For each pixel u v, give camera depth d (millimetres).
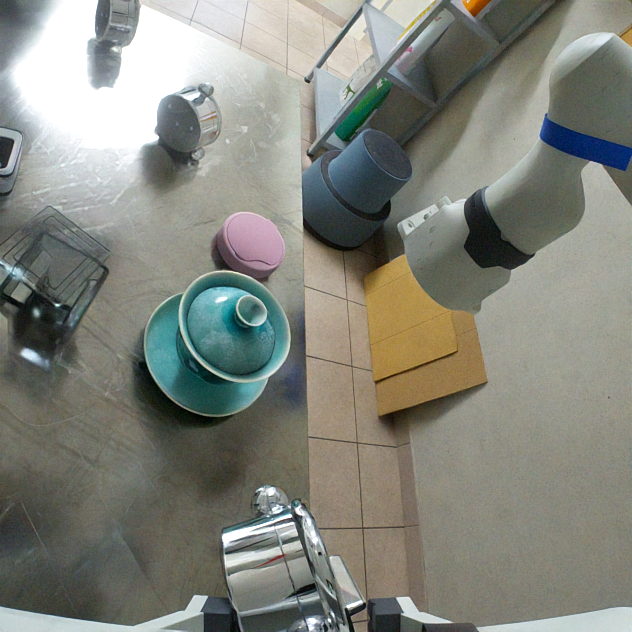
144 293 399
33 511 277
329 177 1840
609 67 396
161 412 362
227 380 349
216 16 2318
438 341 1609
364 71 2230
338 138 2188
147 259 415
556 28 1470
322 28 3008
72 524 288
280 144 606
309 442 1492
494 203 552
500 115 1642
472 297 649
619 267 1129
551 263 1324
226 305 339
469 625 102
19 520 269
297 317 489
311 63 2655
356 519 1460
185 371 382
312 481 1433
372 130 1794
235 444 387
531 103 1518
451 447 1485
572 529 1059
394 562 1465
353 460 1559
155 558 309
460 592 1284
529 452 1234
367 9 2043
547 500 1144
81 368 339
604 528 989
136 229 422
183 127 460
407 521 1545
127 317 380
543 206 507
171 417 365
